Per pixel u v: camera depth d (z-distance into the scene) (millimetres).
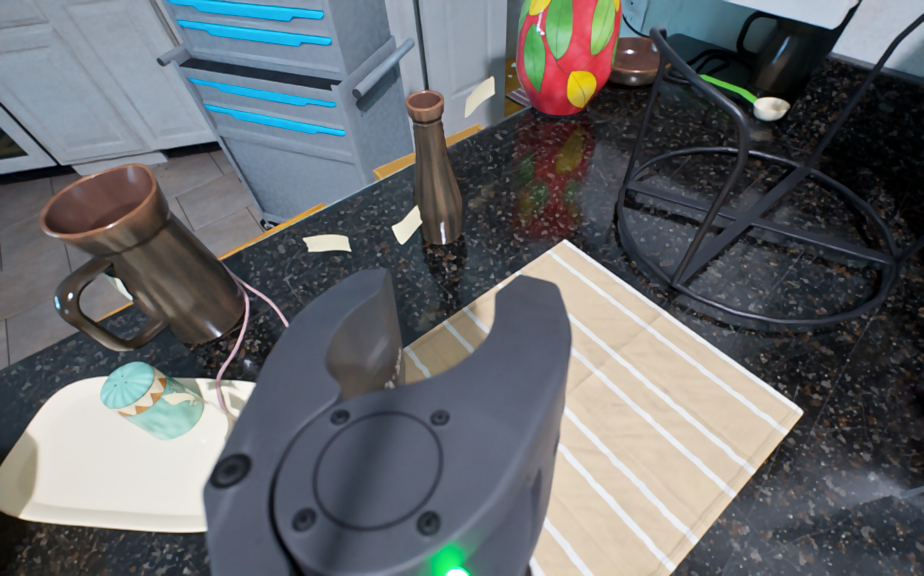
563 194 550
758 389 373
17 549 330
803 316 416
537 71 593
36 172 2210
